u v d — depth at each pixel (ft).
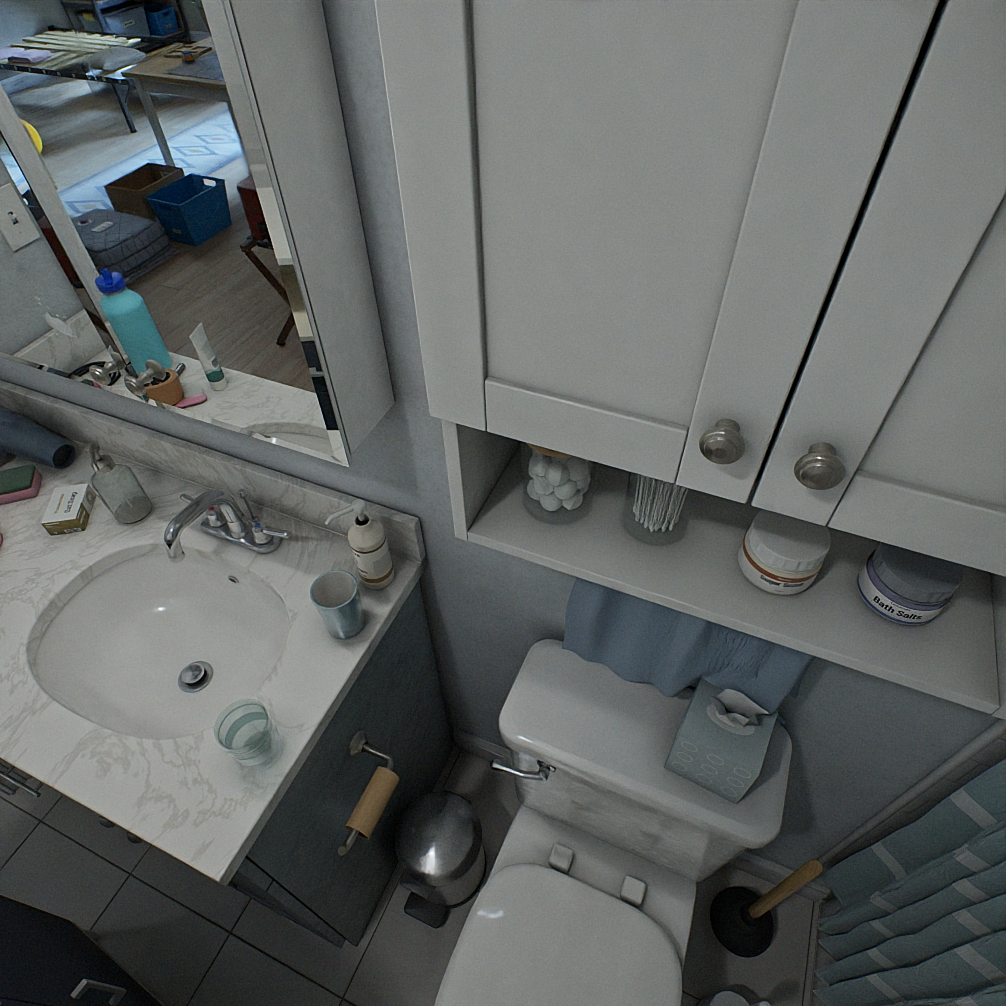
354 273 2.383
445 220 1.410
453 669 4.795
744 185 1.146
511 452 2.566
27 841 5.418
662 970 3.548
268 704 3.187
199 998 4.694
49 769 2.994
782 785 3.180
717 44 1.020
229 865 2.724
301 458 3.618
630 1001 3.454
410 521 3.521
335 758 3.517
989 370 1.195
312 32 1.858
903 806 3.553
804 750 3.629
